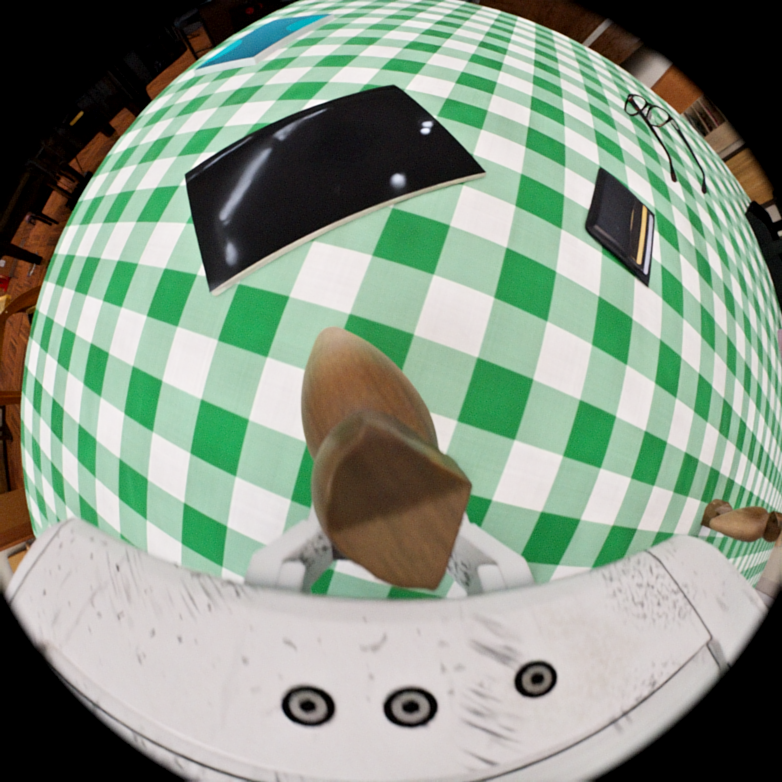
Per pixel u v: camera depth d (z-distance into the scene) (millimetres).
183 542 176
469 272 176
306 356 176
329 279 175
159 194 172
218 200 167
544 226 177
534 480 178
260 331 175
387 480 53
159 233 173
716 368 181
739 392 182
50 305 170
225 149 168
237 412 175
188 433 175
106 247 171
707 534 183
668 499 181
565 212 177
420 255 176
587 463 179
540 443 178
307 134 168
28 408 171
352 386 82
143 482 175
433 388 177
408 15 171
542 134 176
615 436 179
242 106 172
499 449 178
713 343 180
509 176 176
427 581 53
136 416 174
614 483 179
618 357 178
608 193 168
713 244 180
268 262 174
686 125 179
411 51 173
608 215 168
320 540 75
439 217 176
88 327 172
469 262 176
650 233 172
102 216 170
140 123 168
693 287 179
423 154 169
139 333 173
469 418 177
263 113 172
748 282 182
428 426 85
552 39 173
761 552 193
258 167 168
